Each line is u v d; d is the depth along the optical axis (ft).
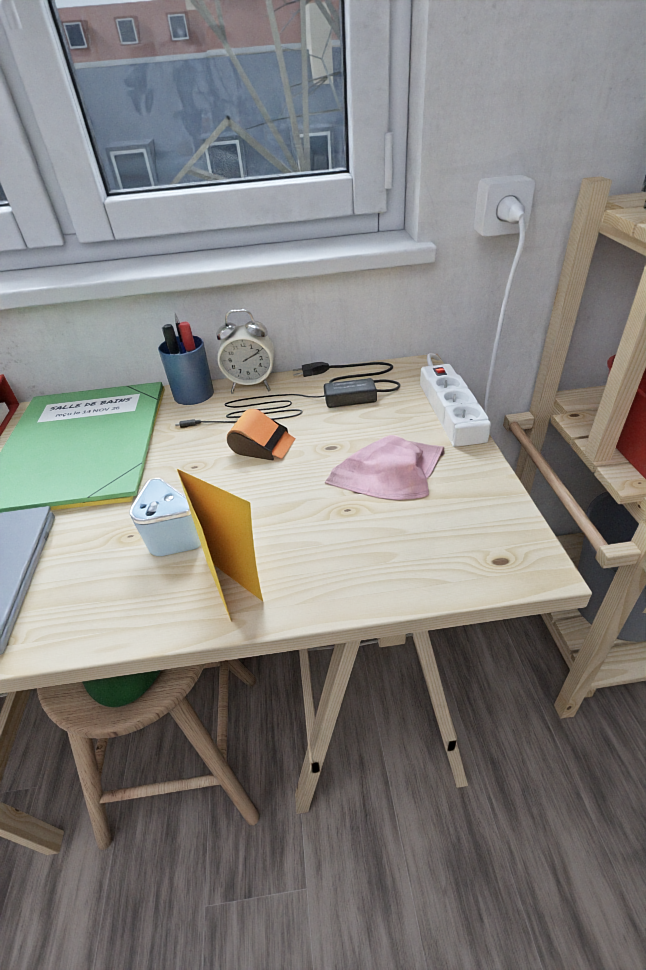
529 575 1.961
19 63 2.415
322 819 3.499
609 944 2.934
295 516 2.289
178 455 2.696
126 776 3.790
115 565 2.136
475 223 2.909
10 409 3.154
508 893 3.136
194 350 2.889
